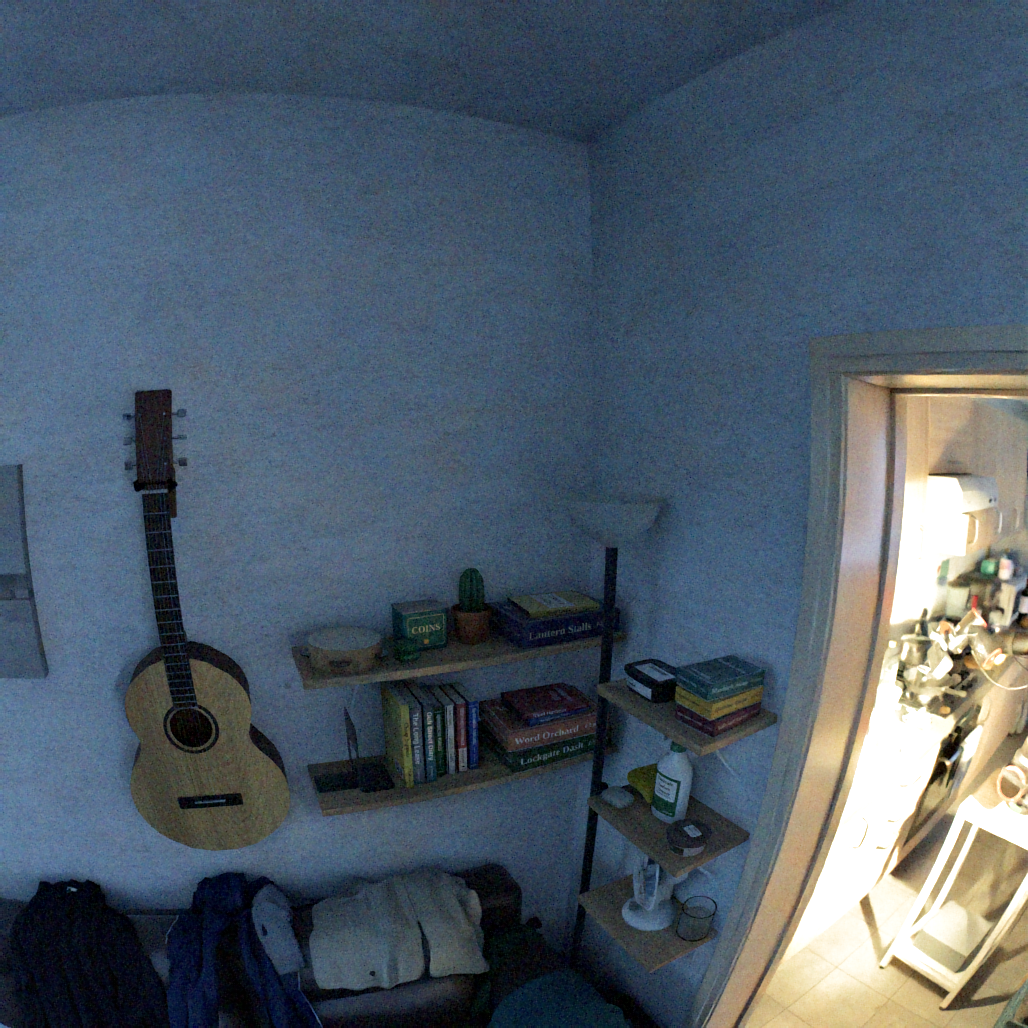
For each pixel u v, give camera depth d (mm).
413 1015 967
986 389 680
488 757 1309
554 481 1424
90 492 973
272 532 1154
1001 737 2374
